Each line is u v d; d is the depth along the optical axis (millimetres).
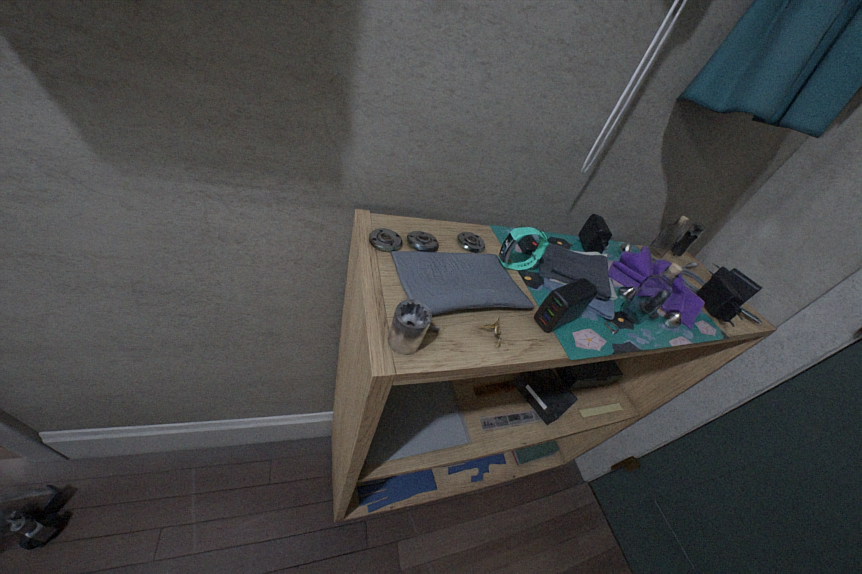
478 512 968
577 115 446
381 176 441
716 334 481
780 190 655
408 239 410
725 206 706
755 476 670
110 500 717
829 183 577
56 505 658
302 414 893
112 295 454
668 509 854
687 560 785
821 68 332
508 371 325
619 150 510
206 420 793
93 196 350
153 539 693
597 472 1087
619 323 421
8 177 309
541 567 890
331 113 365
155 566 659
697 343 461
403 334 266
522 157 476
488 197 514
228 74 308
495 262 439
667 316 449
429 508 940
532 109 424
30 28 238
